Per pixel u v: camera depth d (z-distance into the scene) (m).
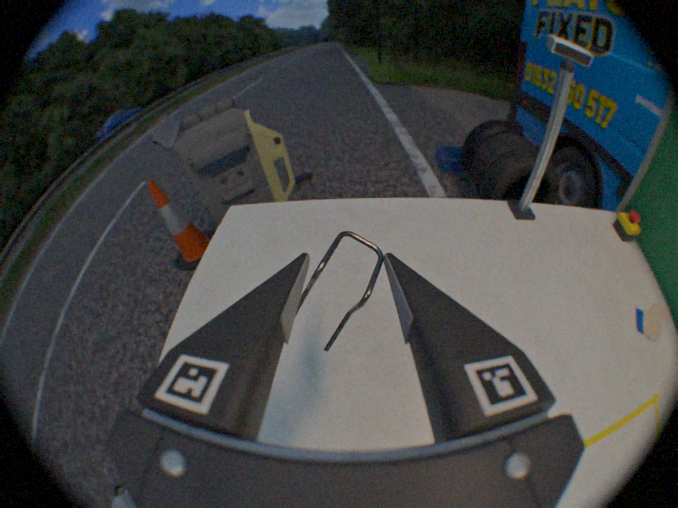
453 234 0.455
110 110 12.941
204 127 0.861
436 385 0.057
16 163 5.141
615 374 0.188
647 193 0.274
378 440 0.245
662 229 0.225
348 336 0.352
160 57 18.137
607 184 0.805
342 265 0.441
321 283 0.421
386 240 0.467
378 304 0.381
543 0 0.695
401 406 0.272
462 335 0.072
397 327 0.351
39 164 8.016
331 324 0.368
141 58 14.816
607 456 0.103
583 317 0.281
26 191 5.772
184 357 0.060
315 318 0.379
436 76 4.478
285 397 0.298
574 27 0.579
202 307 0.414
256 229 0.539
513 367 0.054
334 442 0.250
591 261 0.346
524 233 0.429
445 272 0.401
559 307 0.309
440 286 0.385
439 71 4.534
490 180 1.290
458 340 0.070
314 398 0.294
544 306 0.319
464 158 1.682
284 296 0.102
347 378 0.309
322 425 0.267
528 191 0.417
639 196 0.310
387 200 0.546
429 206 0.517
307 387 0.306
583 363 0.231
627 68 0.345
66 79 8.033
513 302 0.339
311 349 0.345
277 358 0.080
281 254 0.478
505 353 0.060
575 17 0.514
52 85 6.491
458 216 0.486
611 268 0.319
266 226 0.540
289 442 0.253
